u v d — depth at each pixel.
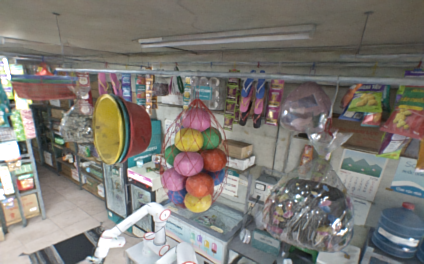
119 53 2.810
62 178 5.168
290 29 1.074
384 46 1.421
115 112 1.077
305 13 0.880
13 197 3.300
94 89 3.577
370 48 1.467
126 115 0.875
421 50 1.355
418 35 1.144
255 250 2.265
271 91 1.736
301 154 2.269
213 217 2.934
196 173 0.706
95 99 3.571
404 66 1.476
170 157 0.751
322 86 2.018
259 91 1.736
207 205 0.758
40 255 2.973
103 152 1.046
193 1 0.814
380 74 1.565
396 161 1.831
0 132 2.850
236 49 1.957
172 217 2.739
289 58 1.837
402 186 1.844
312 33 1.034
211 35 1.326
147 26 1.253
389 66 1.519
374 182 1.952
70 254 3.008
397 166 1.834
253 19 1.004
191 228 2.580
